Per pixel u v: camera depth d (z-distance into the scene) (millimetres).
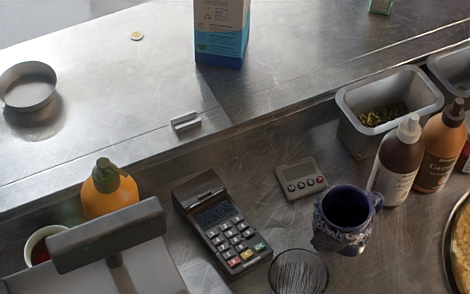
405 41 1221
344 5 1280
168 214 1091
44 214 1034
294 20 1252
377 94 1165
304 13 1264
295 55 1199
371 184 1080
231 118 1107
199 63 1184
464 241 1049
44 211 1028
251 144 1150
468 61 1226
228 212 1063
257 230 1077
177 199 1061
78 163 1050
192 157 1100
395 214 1097
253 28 1237
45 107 1121
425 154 1048
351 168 1150
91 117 1109
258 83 1158
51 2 1621
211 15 1083
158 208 772
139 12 1259
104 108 1121
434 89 1127
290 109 1139
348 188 1004
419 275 1032
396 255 1053
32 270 825
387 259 1049
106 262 823
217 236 1039
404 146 985
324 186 1113
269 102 1129
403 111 1197
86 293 809
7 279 817
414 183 1113
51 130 1092
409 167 999
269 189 1123
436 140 1014
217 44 1135
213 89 1149
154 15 1254
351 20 1256
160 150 1067
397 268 1039
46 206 1021
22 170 1045
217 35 1117
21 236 1050
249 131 1117
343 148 1175
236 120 1105
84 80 1157
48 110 1117
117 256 810
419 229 1081
